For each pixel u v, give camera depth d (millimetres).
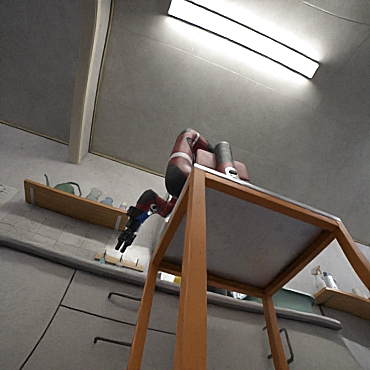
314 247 597
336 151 2170
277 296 967
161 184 2294
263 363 713
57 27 1707
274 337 611
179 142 1070
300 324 880
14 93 2014
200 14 1564
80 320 632
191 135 1146
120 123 2140
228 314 818
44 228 1444
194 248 310
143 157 2331
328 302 1722
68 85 1957
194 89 1932
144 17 1641
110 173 2145
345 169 2275
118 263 1435
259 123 2067
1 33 1780
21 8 1685
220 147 1069
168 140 2209
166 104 2016
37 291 648
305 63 1700
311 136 2104
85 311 657
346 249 494
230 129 2113
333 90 1852
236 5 1568
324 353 823
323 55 1710
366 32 1643
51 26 1708
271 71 1813
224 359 683
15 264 683
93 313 662
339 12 1582
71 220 1584
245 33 1617
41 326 589
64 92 1994
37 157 1952
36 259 721
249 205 548
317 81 1823
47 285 672
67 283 702
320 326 905
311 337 850
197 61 1808
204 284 272
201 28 1669
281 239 608
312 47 1685
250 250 639
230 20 1624
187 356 202
